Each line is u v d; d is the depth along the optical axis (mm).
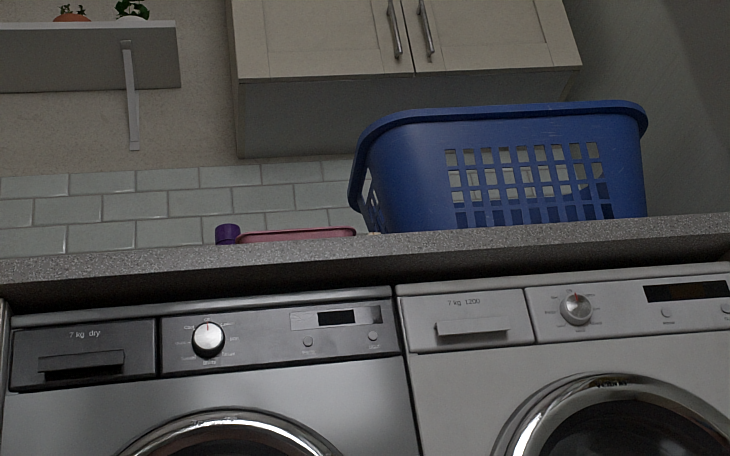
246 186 2169
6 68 2155
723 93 136
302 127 2127
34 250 2020
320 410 1353
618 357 1453
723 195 1665
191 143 2223
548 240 1471
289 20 2044
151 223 2086
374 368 1396
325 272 1448
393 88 2038
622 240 1491
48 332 1366
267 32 2018
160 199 2122
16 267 1344
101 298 1419
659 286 1525
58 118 2218
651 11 1887
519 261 1512
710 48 139
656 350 1468
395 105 2099
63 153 2168
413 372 1400
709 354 1475
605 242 1489
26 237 2034
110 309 1397
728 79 135
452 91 2080
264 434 1280
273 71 1953
